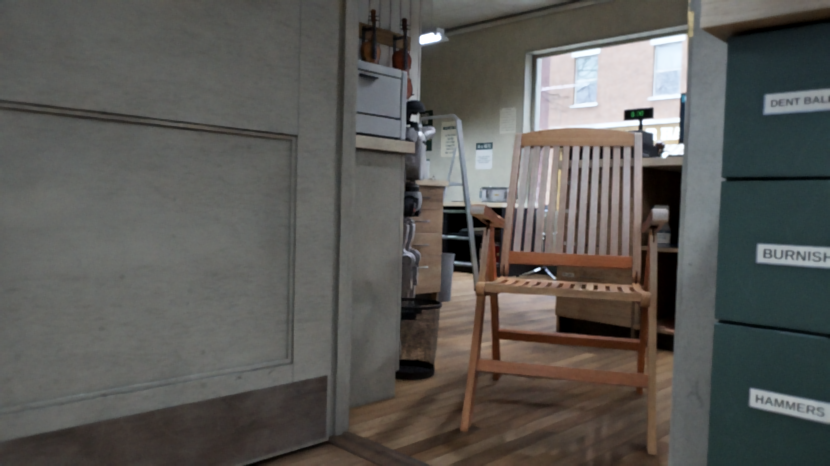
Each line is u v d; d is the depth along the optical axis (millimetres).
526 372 2019
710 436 677
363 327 2169
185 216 1494
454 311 4232
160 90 1425
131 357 1421
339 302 1863
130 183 1401
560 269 3575
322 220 1760
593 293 1842
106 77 1342
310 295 1744
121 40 1360
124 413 1404
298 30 1674
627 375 1946
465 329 3612
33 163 1265
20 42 1228
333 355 1872
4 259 1238
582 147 2562
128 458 1413
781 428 629
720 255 668
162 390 1462
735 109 656
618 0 6226
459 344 3208
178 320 1494
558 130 2610
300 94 1688
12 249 1247
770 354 636
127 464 1412
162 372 1473
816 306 608
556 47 6713
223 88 1532
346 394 1915
